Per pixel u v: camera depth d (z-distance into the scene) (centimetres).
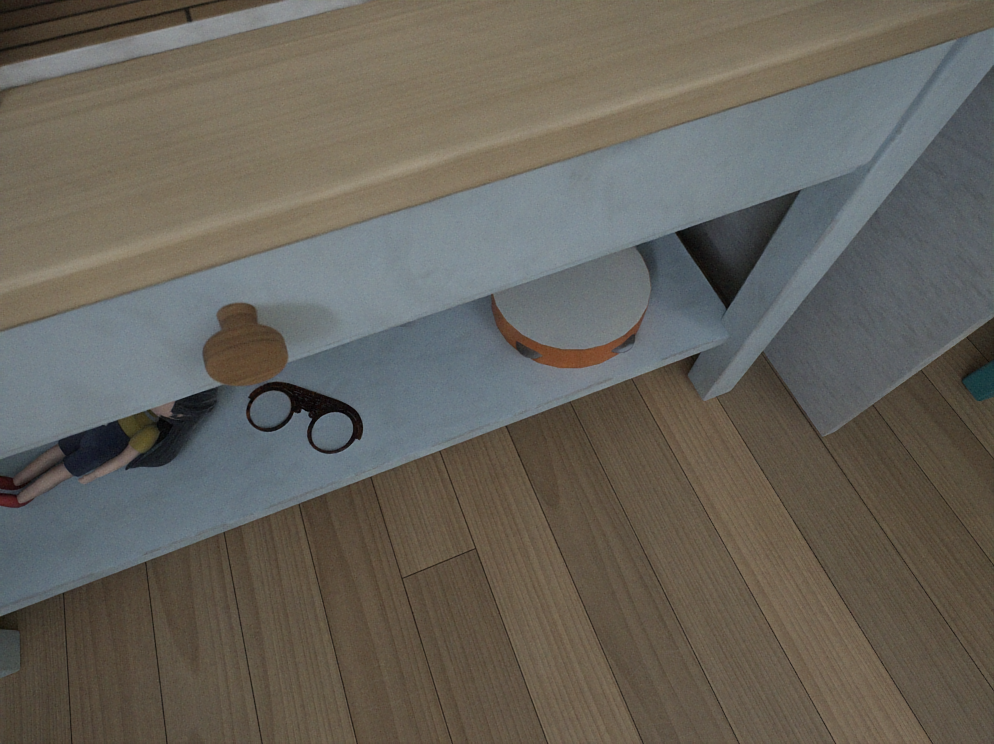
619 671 58.1
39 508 53.0
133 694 57.7
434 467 67.6
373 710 56.8
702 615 60.3
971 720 56.0
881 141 35.7
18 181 20.5
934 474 66.6
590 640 59.3
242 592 61.7
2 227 19.6
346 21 24.3
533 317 57.0
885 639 59.1
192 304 25.5
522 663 58.5
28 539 51.8
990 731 55.6
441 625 60.1
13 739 56.1
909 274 50.3
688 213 34.3
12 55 22.1
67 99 22.3
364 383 58.2
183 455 55.1
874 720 56.0
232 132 21.5
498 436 69.2
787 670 58.0
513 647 59.1
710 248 77.0
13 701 57.5
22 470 53.0
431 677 58.0
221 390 58.1
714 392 69.0
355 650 59.2
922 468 66.9
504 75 22.7
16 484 52.9
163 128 21.6
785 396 71.1
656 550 63.2
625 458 67.8
